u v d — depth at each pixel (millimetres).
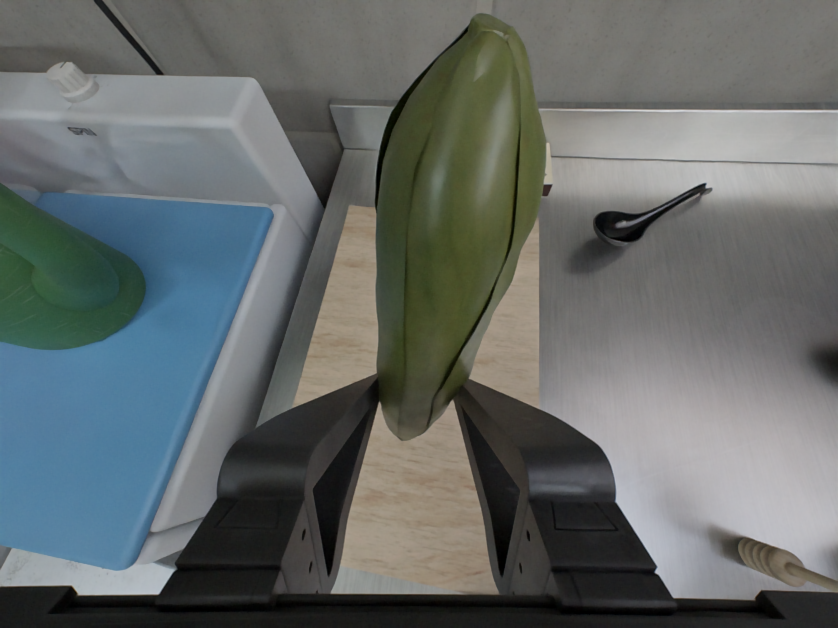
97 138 317
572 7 273
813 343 278
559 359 290
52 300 237
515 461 71
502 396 105
